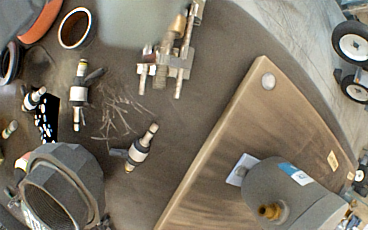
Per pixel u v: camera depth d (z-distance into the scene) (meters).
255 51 0.165
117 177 0.154
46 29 0.065
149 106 0.146
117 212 0.166
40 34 0.062
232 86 0.169
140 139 0.139
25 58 0.064
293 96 0.177
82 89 0.103
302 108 0.189
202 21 0.137
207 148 0.161
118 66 0.124
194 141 0.173
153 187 0.173
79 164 0.095
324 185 0.289
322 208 0.088
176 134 0.164
